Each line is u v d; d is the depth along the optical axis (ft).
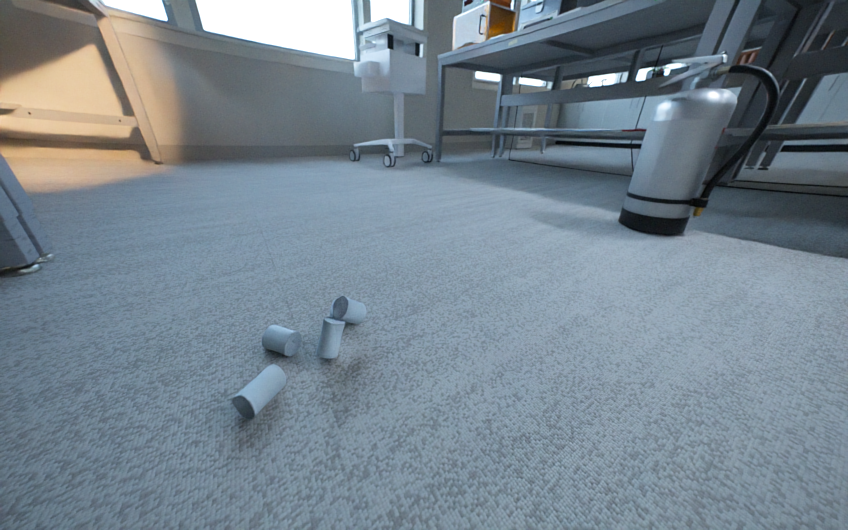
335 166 7.673
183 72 7.360
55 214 3.446
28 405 1.313
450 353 1.545
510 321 1.809
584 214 4.012
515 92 14.302
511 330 1.731
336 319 1.530
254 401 1.167
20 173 5.193
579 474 1.051
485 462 1.067
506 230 3.355
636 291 2.187
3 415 1.284
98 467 1.082
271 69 8.298
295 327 1.714
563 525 0.927
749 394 1.418
